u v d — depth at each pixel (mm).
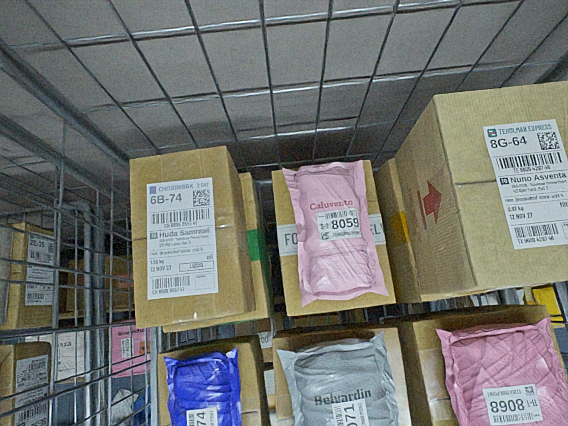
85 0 421
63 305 1153
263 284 517
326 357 439
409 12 501
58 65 516
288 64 577
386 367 459
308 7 471
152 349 690
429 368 489
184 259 398
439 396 481
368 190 546
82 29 461
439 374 488
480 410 430
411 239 510
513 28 560
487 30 557
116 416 1256
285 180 553
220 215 410
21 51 483
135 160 428
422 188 448
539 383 430
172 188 418
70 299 1084
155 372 680
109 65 529
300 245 490
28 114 619
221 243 403
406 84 674
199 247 401
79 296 1087
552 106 385
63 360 1186
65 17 440
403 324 547
